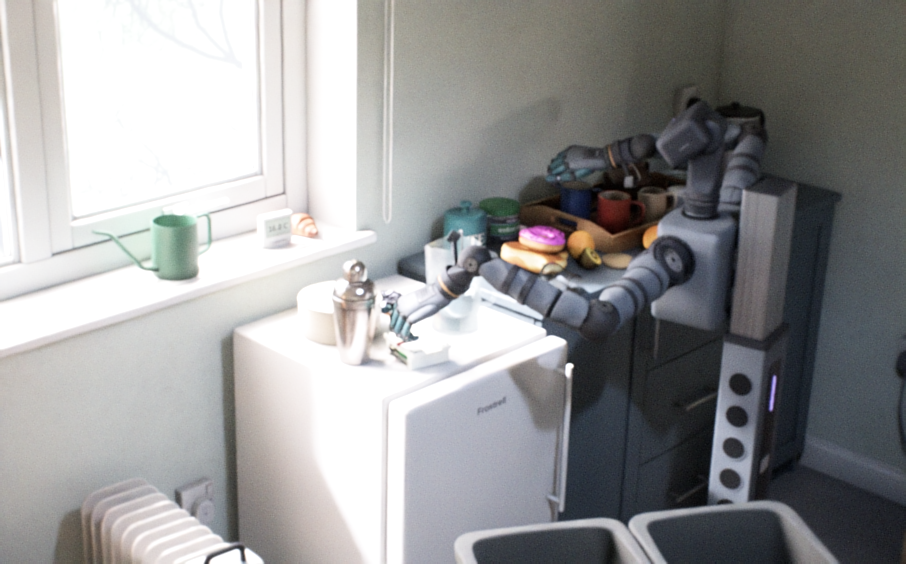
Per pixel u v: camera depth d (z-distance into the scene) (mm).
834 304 4191
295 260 3193
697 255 3014
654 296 2897
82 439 2951
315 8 3256
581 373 3382
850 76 3980
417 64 3351
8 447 2827
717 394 3759
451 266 2855
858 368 4188
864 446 4238
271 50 3249
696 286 3036
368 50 3228
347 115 3270
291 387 3003
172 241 3008
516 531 2294
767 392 3113
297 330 3097
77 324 2825
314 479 3027
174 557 2723
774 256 3002
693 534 2374
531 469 3117
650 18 3945
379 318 3074
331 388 2911
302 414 3000
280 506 3136
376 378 2886
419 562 2924
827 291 4196
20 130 2842
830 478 4312
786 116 4148
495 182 3664
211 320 3112
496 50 3532
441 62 3406
